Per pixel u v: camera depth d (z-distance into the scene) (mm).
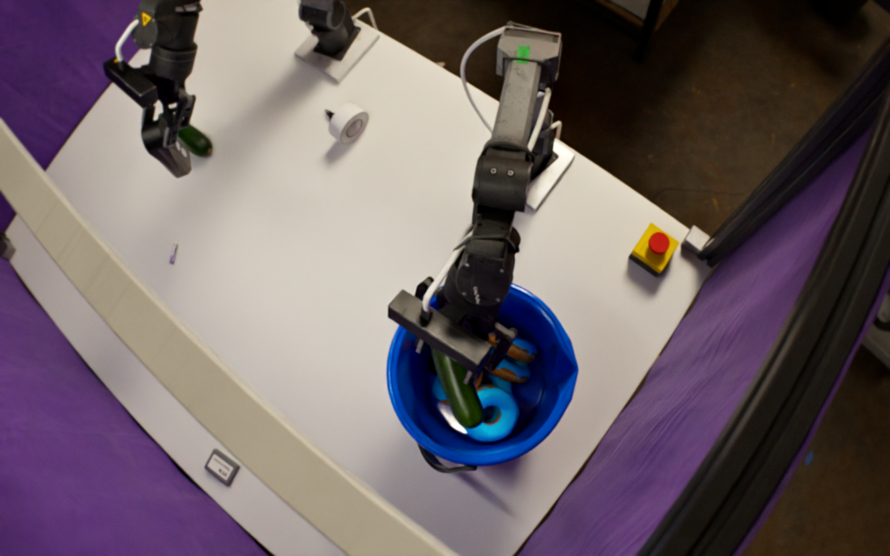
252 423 340
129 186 1350
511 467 1123
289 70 1379
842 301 347
